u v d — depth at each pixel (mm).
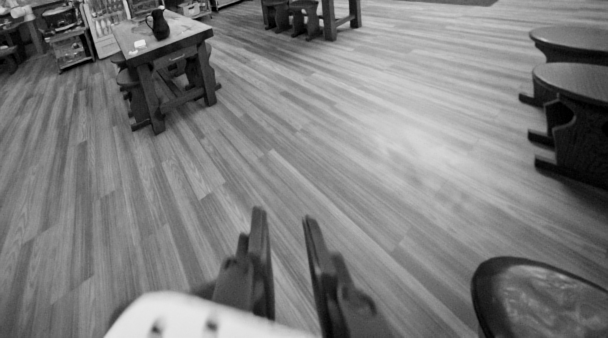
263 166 1305
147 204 1237
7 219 1326
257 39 3014
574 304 447
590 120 890
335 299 77
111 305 890
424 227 914
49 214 1301
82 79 2975
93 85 2742
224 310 68
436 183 1049
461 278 773
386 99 1583
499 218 893
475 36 2062
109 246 1085
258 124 1612
